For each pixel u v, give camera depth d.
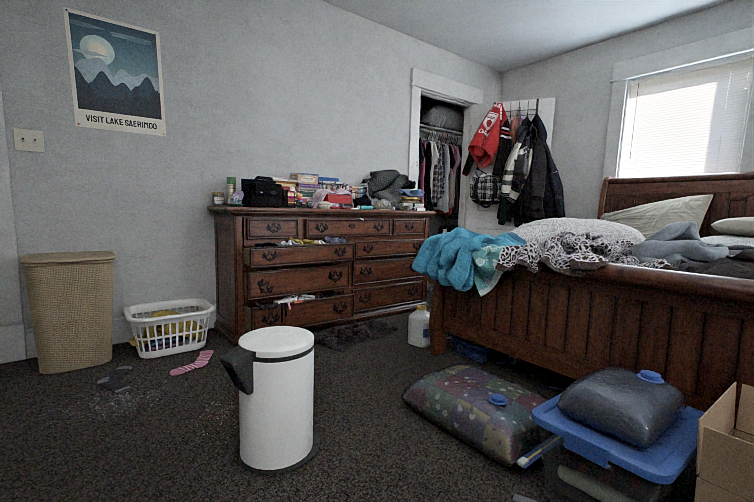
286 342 1.294
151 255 2.493
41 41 2.080
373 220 2.957
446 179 4.282
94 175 2.272
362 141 3.385
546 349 1.812
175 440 1.458
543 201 3.825
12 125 2.047
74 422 1.567
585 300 1.668
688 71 3.140
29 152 2.097
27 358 2.174
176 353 2.284
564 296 1.739
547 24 3.301
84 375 1.981
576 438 1.067
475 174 4.044
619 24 3.287
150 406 1.694
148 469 1.301
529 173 3.830
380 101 3.455
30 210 2.124
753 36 2.823
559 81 3.942
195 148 2.579
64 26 2.128
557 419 1.166
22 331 2.141
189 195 2.588
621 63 3.475
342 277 2.806
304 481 1.257
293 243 2.554
